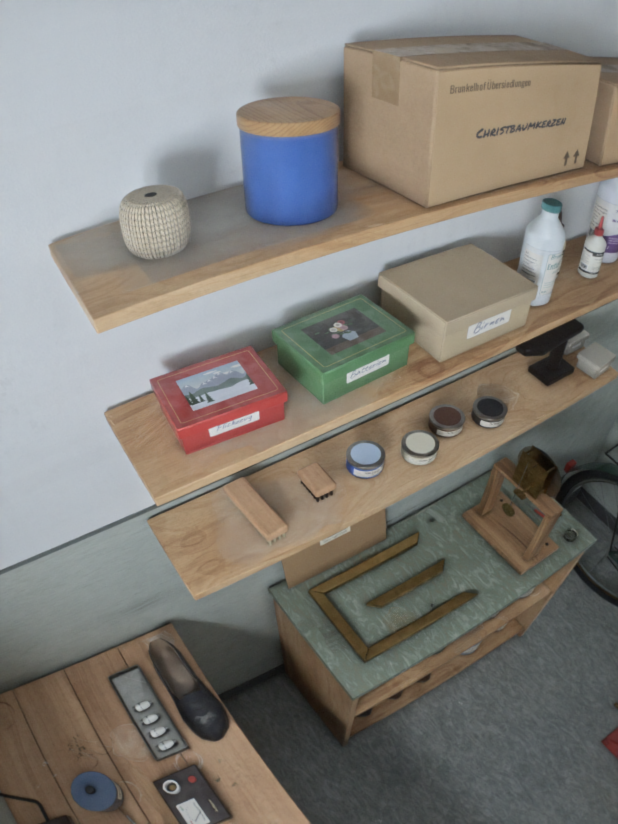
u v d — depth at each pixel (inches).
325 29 27.83
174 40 24.58
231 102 28.50
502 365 58.11
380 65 26.42
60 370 34.04
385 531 68.11
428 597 63.51
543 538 62.25
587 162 35.22
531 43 30.38
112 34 22.86
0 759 47.15
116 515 44.90
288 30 26.95
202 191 31.36
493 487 65.76
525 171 31.59
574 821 66.58
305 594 64.24
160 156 28.67
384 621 61.69
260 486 48.59
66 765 47.53
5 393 32.86
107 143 26.68
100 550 46.50
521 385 56.12
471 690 84.24
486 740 78.07
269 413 35.60
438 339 38.88
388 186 30.89
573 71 28.12
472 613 61.84
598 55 38.29
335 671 57.78
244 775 47.85
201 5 23.85
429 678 82.01
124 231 25.58
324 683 65.98
